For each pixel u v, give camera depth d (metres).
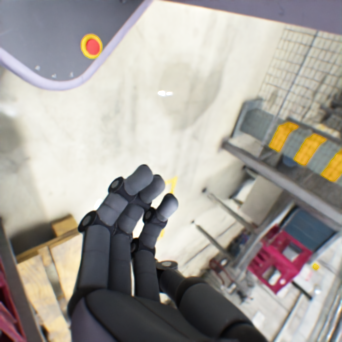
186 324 0.075
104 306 0.060
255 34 1.247
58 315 1.231
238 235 5.162
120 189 0.110
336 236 1.919
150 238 0.126
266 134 1.476
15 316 0.498
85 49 0.464
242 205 2.620
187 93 1.137
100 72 0.764
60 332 1.370
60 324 1.309
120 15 0.475
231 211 1.854
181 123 1.246
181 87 1.082
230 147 1.697
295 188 1.409
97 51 0.476
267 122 1.584
